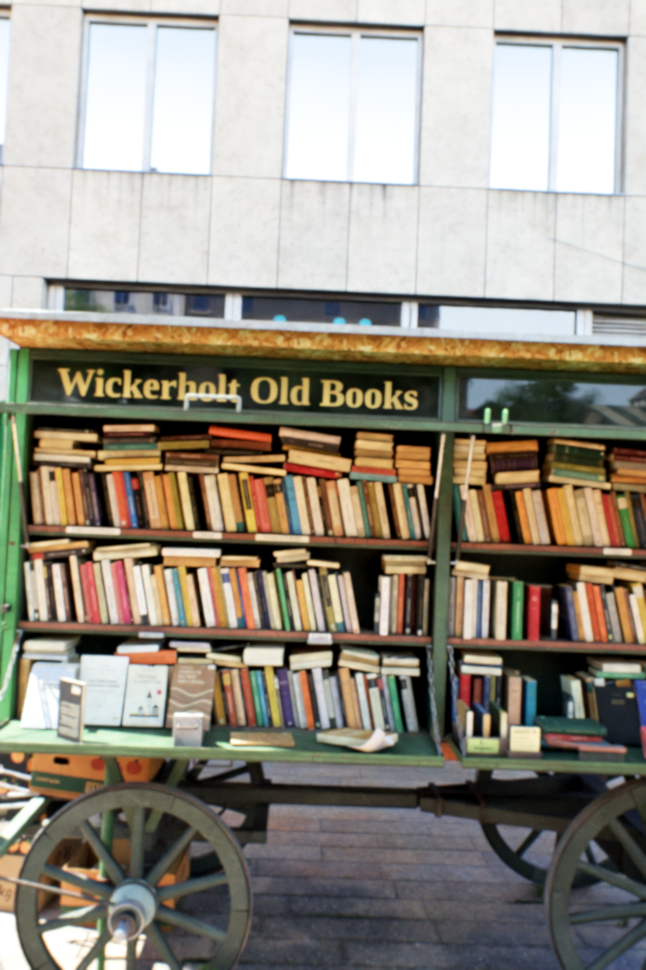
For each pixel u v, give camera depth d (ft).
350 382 10.364
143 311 29.567
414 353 9.691
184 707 10.038
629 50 29.129
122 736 9.572
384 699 10.379
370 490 10.472
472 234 28.775
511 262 28.761
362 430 11.412
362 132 29.387
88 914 10.301
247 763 14.588
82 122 29.029
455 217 28.785
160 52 29.346
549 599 10.783
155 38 29.203
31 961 10.233
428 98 28.916
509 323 29.821
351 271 28.633
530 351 9.691
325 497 10.438
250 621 10.328
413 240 28.718
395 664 10.452
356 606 11.321
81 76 29.090
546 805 12.493
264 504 10.428
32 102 28.628
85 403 10.260
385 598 10.318
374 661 10.433
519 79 29.576
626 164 28.974
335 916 13.241
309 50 29.459
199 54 29.372
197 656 10.524
